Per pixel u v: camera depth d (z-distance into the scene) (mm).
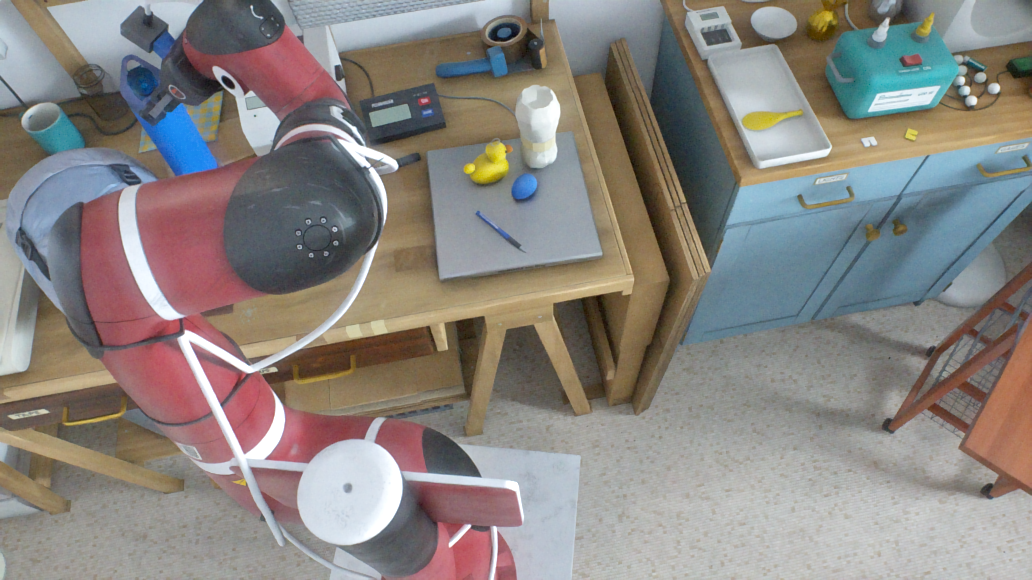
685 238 1409
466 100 1504
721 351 2160
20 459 1943
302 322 1261
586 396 2087
